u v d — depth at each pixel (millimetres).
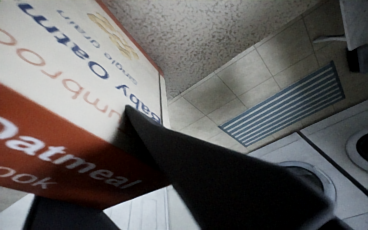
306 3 184
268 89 1354
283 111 1546
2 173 60
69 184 71
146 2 164
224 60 216
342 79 1387
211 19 182
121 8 165
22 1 62
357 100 1586
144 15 171
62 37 70
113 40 120
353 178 1301
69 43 72
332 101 1543
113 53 106
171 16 175
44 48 58
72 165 63
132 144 70
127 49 137
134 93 99
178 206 1905
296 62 1219
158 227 1721
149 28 180
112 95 78
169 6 169
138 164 68
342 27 1091
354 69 1301
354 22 837
